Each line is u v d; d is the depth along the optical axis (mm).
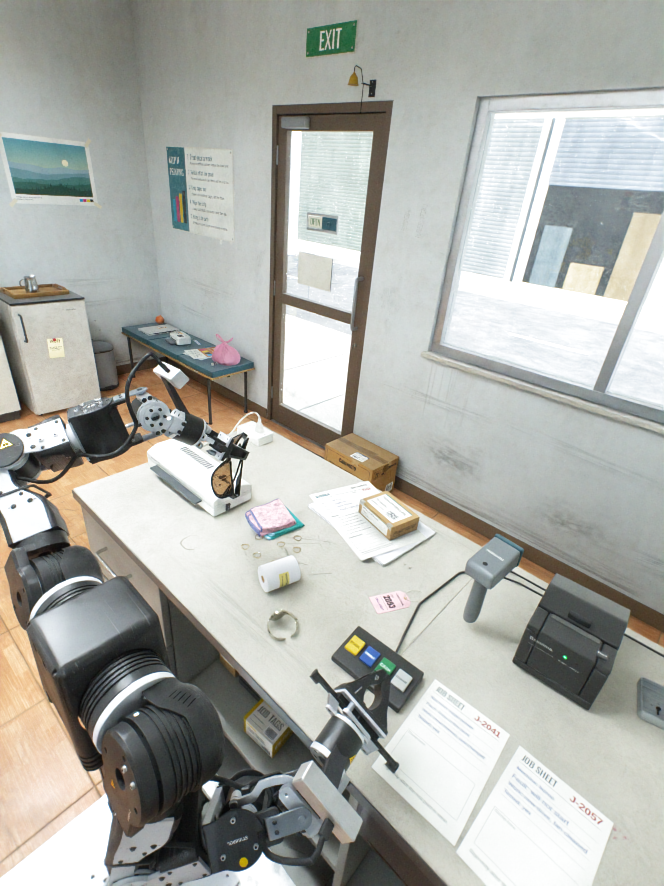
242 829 563
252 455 1567
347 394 3141
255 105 2897
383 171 2451
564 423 2217
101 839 989
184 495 1289
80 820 1014
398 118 2311
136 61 3544
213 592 1039
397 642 964
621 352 2004
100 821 1015
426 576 1137
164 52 3306
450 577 1141
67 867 948
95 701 507
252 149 3025
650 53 1645
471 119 2089
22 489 698
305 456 1590
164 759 457
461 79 2069
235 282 3557
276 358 3529
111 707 496
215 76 3049
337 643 950
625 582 2257
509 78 1946
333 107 2536
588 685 846
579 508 2295
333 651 933
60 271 3696
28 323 3195
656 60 1640
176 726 480
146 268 4182
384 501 1302
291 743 1215
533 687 902
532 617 902
